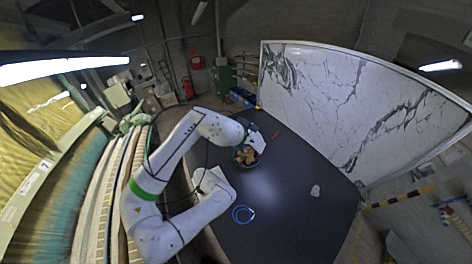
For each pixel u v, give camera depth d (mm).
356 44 472
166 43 2219
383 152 338
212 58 3589
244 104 2533
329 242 326
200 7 1083
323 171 749
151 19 1484
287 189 679
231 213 570
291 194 645
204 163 870
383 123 316
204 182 504
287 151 955
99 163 530
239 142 387
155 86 2878
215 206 350
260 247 394
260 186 717
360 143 502
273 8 985
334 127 692
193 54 3081
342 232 343
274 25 1189
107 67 1459
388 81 223
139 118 1137
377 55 365
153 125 1382
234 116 1401
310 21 740
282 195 648
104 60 461
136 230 120
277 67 975
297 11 769
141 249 93
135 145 909
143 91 2523
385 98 269
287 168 818
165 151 269
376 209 580
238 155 894
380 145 356
